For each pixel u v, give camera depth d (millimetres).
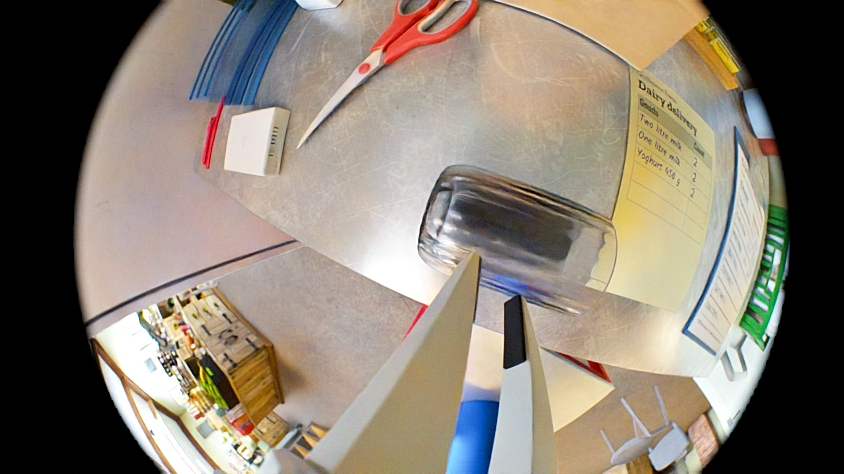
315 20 151
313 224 193
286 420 2197
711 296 101
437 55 140
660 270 126
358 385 1454
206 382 880
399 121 158
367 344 1325
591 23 84
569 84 123
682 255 116
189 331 1153
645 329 139
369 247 183
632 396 970
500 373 353
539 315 162
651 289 131
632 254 133
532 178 145
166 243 262
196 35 114
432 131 154
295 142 182
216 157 222
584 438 1136
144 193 170
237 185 215
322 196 185
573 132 131
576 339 158
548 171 142
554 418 350
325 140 174
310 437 1641
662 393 883
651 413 930
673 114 94
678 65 72
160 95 120
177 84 151
